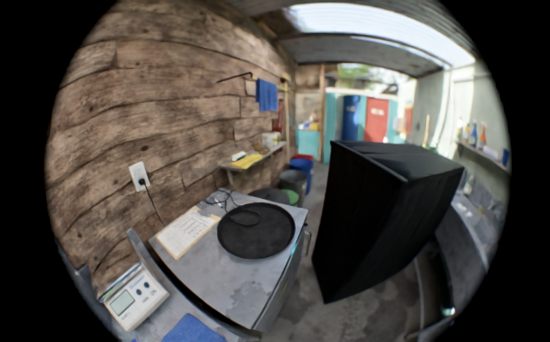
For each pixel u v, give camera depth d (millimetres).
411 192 294
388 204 329
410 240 450
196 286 309
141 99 394
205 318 210
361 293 774
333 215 727
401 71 1386
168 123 574
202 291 297
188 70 589
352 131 3264
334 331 505
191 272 355
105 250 171
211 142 897
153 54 347
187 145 724
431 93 1016
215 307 254
